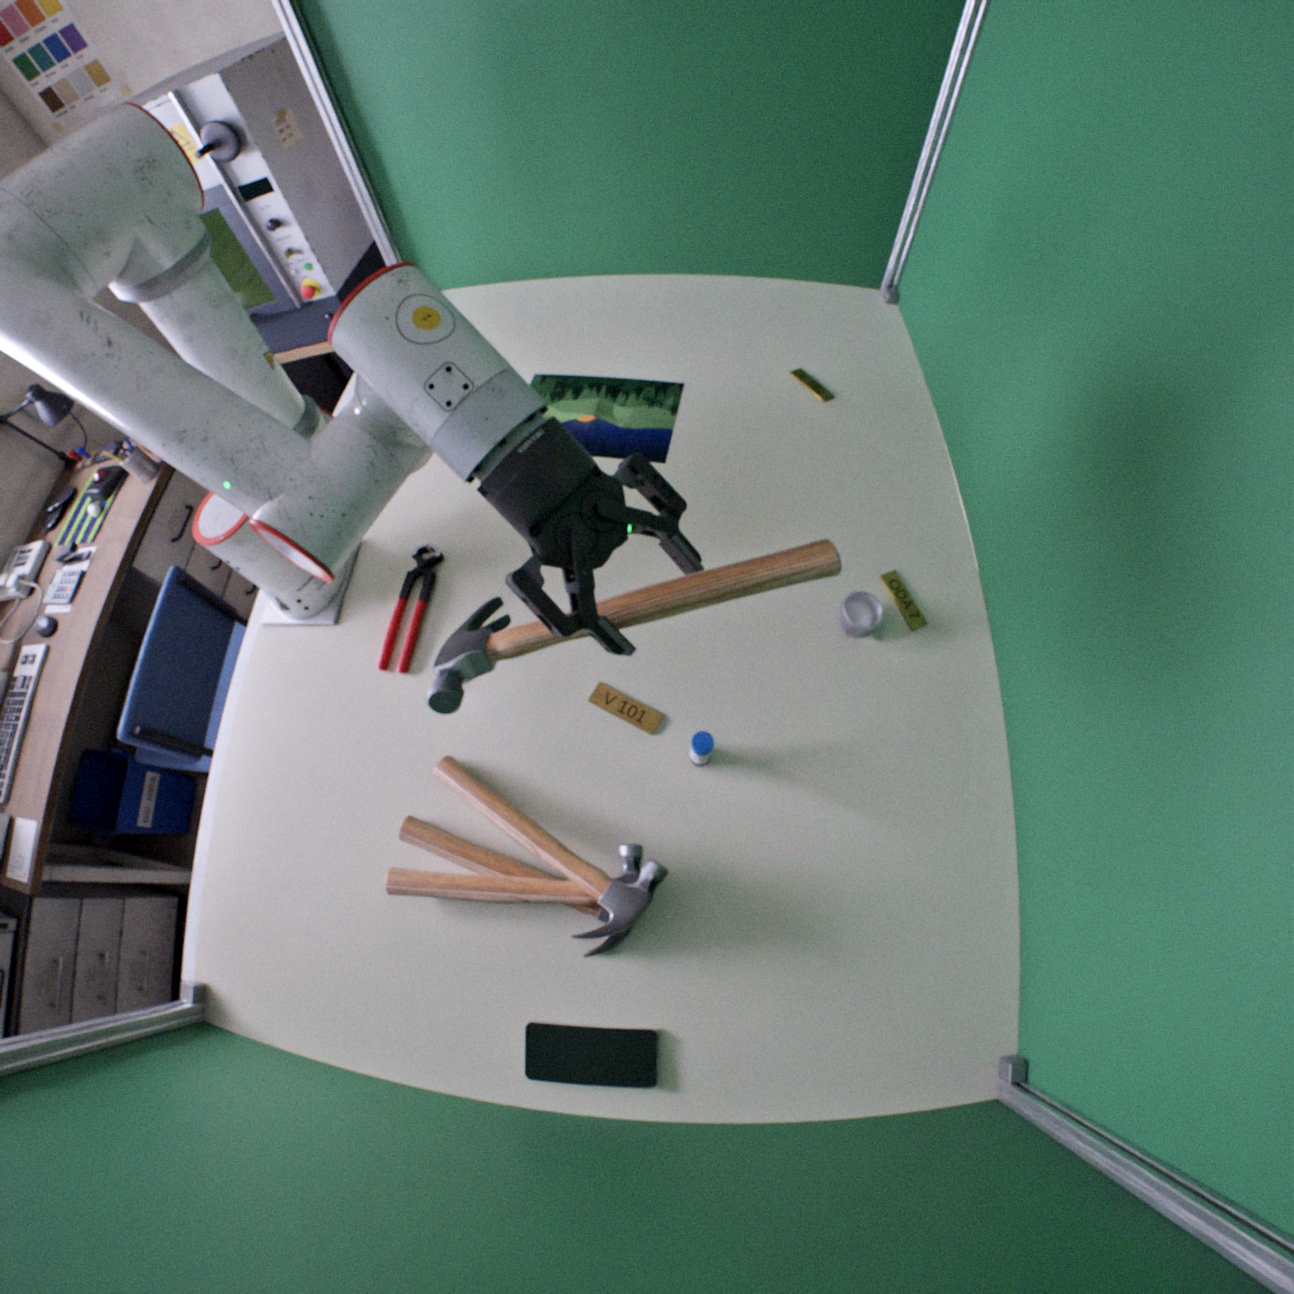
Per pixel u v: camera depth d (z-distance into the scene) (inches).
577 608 14.94
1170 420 14.01
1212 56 7.89
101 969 39.50
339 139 25.81
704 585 15.20
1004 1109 18.58
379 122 25.74
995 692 27.13
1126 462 16.65
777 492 31.70
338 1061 20.95
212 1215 8.88
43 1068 11.69
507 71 23.65
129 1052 15.35
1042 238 19.08
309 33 18.91
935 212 29.44
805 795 25.58
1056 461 21.32
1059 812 21.06
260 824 25.17
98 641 37.70
